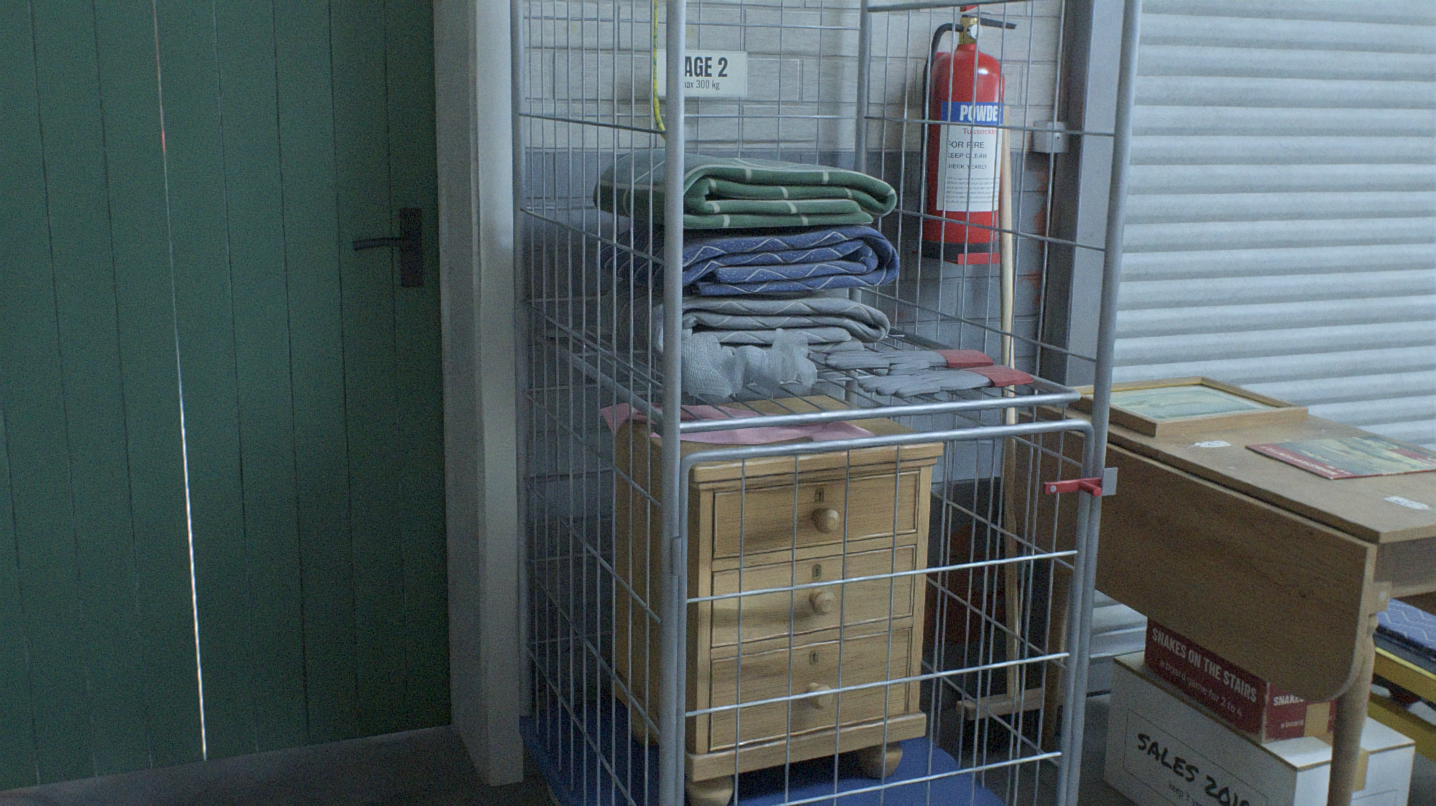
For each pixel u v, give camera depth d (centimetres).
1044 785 276.0
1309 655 209.7
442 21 261.2
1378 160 313.8
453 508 281.8
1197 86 291.4
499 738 269.6
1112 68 279.0
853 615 230.3
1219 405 269.2
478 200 247.3
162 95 249.3
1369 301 322.0
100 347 254.3
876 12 257.1
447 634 290.2
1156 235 295.4
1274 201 305.1
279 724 281.2
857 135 265.0
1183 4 285.8
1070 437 260.6
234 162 256.0
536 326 256.5
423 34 263.4
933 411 195.6
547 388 252.7
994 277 290.0
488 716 268.4
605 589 272.7
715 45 257.7
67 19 241.4
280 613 276.5
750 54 260.5
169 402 260.7
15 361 249.7
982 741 287.2
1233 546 223.0
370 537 279.9
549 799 266.9
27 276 247.5
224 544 269.8
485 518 259.4
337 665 283.0
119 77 246.2
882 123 273.3
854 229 228.6
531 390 251.8
